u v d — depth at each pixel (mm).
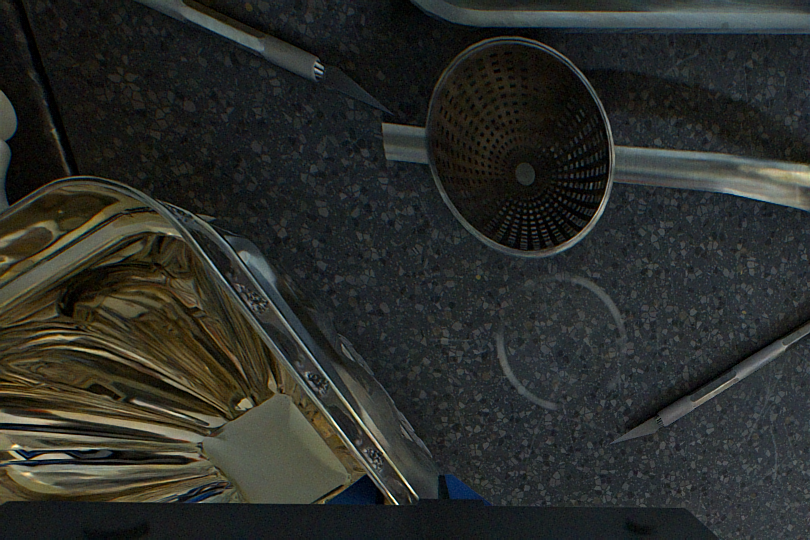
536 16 211
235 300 126
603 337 275
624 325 275
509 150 241
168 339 187
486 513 90
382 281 250
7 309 136
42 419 187
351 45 221
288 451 224
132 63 212
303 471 227
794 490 321
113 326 174
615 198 256
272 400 216
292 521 78
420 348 262
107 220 132
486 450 283
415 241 247
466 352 266
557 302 266
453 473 284
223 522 75
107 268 156
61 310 156
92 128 216
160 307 178
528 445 286
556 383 278
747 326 285
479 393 273
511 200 245
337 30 219
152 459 209
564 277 263
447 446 279
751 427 304
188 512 75
